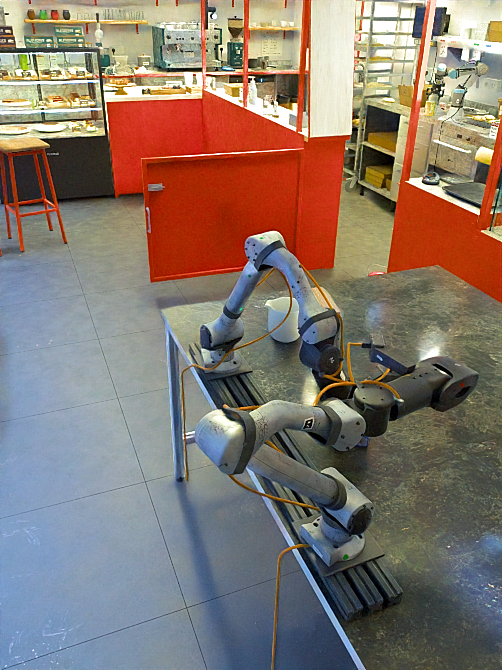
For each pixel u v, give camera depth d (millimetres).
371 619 1025
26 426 2648
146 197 3500
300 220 3974
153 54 7202
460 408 1560
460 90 4441
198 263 3852
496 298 2379
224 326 1556
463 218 2480
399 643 988
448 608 1047
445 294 2161
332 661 1741
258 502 2281
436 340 1868
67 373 3021
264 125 4242
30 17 6464
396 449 1413
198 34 6835
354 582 1057
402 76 5736
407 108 4989
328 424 922
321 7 3387
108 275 4074
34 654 1741
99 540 2107
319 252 4155
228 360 1627
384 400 974
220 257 3886
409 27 5519
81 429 2638
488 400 1594
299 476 941
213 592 1934
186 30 6769
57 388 2905
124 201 5518
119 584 1952
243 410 875
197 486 2348
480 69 4371
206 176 3590
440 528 1205
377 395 983
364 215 5310
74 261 4272
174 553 2065
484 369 1727
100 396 2856
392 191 5263
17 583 1947
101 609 1872
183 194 3595
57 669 1704
